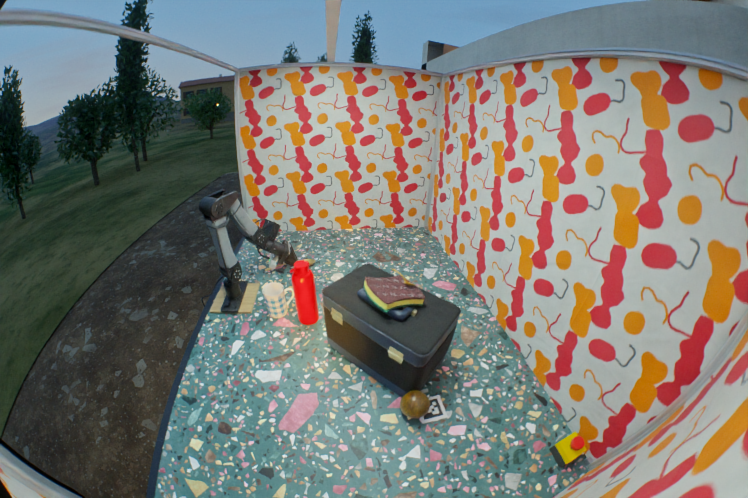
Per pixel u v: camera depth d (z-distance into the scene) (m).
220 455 0.385
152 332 1.473
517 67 0.645
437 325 0.568
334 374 0.665
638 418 0.274
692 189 0.214
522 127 0.693
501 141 0.813
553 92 0.532
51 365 0.681
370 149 1.313
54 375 0.640
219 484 0.318
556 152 0.573
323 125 1.201
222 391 0.548
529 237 0.721
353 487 0.385
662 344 0.271
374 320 0.574
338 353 0.735
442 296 1.013
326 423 0.527
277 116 1.126
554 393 0.563
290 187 1.324
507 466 0.413
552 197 0.612
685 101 0.179
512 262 0.810
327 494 0.362
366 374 0.675
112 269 2.033
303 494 0.353
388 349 0.558
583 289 0.512
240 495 0.312
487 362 0.719
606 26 0.494
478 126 0.944
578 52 0.391
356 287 0.677
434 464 0.441
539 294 0.677
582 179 0.499
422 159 1.395
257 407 0.532
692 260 0.223
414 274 1.143
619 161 0.382
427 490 0.382
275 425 0.498
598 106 0.402
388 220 1.542
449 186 1.262
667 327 0.267
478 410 0.570
